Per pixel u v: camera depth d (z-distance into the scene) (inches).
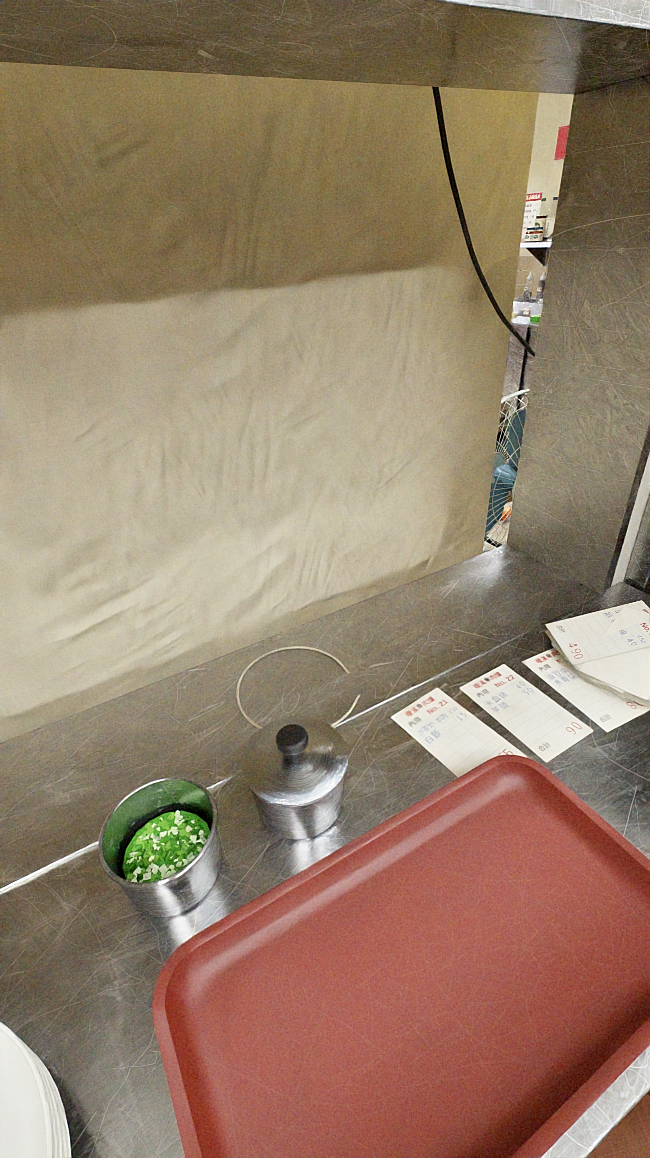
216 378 26.26
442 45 14.76
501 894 16.13
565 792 18.01
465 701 22.86
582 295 24.24
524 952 14.82
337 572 36.18
